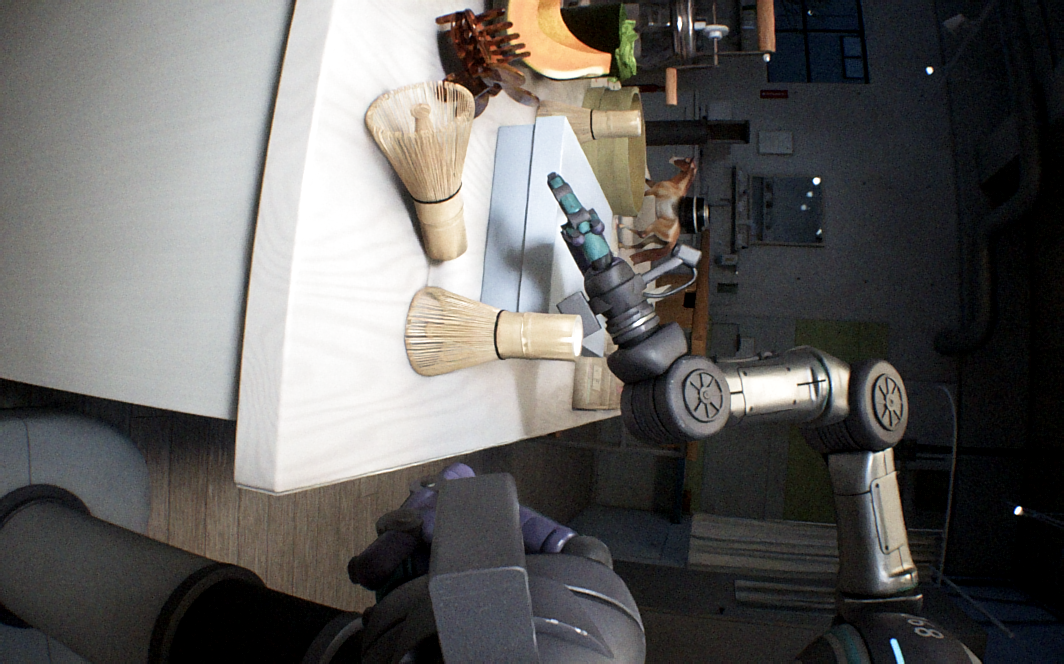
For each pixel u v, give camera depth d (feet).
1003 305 14.040
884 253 15.515
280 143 0.961
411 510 0.488
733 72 17.241
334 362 1.042
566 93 2.475
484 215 1.676
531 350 1.250
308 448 0.978
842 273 15.863
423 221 1.237
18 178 1.374
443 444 1.494
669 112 16.050
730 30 17.310
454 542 0.286
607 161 2.737
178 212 1.120
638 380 1.381
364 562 0.424
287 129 0.959
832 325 15.802
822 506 15.479
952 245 14.891
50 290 1.260
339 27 0.973
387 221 1.186
